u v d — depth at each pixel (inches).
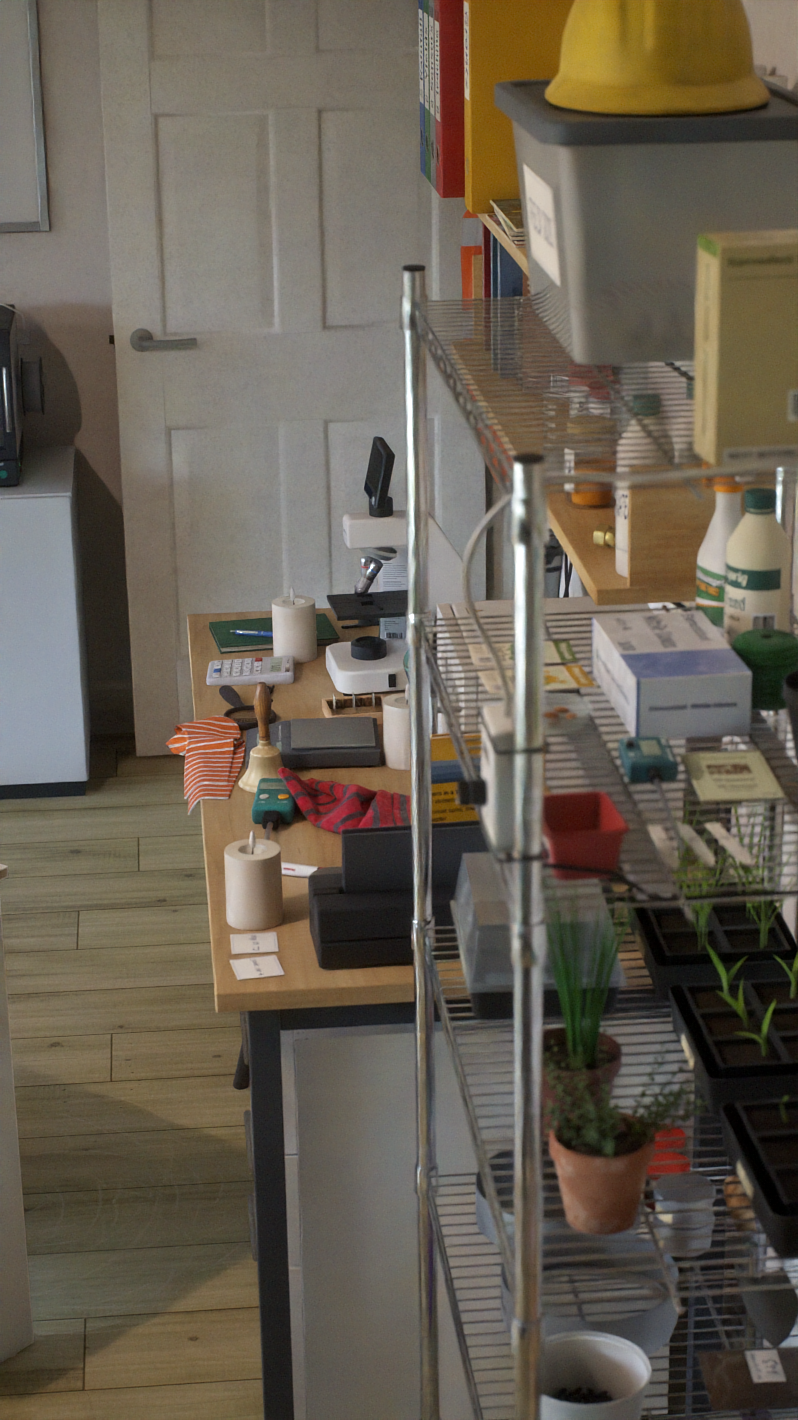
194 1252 161.93
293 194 228.60
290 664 173.76
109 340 231.76
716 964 111.99
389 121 227.65
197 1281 158.76
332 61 225.17
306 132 226.94
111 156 225.51
